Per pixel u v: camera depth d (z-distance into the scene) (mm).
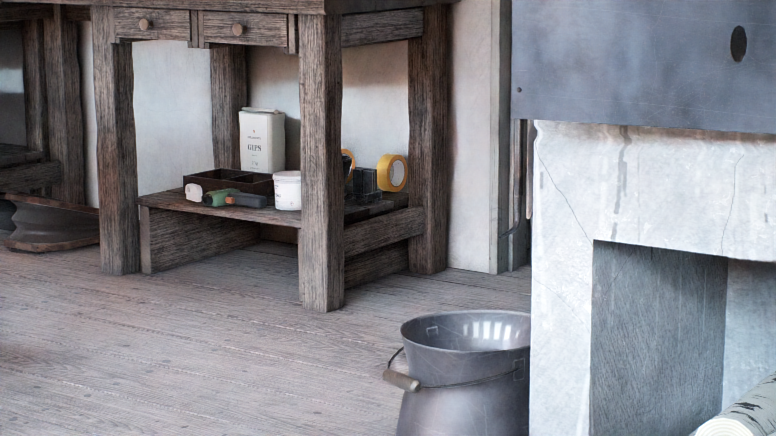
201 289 4138
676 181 2056
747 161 1993
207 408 3141
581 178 2139
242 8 3832
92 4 4140
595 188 2129
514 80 2046
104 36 4174
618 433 2299
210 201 4130
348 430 3003
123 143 4243
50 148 5106
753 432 2265
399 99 4388
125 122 4240
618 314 2251
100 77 4210
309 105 3801
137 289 4141
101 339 3658
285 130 4653
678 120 1952
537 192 2186
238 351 3552
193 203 4203
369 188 4189
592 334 2179
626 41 1964
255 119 4490
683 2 1921
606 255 2195
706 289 2532
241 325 3776
